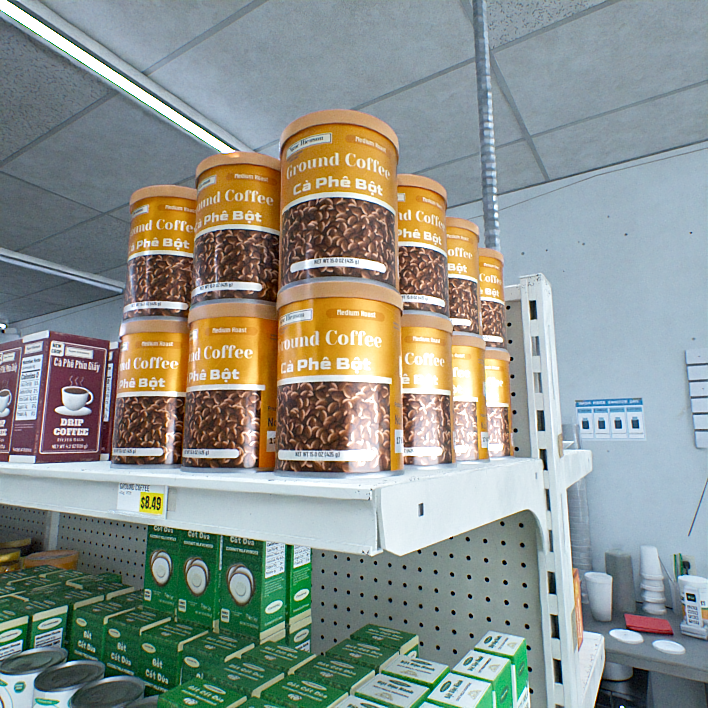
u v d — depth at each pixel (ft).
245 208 1.374
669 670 5.359
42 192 9.202
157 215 1.570
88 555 3.824
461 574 2.279
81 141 7.629
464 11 5.329
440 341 1.474
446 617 2.286
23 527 4.397
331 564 2.655
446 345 1.497
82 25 5.490
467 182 8.881
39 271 13.516
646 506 7.380
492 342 2.052
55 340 1.852
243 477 1.110
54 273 12.799
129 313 1.544
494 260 2.135
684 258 7.591
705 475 7.057
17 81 6.341
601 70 6.188
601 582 6.564
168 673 1.853
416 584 2.386
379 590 2.485
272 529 1.039
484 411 1.761
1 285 14.729
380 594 2.479
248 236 1.362
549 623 2.002
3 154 7.970
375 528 0.911
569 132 7.446
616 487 7.624
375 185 1.223
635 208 8.064
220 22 5.451
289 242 1.221
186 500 1.191
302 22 5.461
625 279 7.988
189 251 1.574
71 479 1.468
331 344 1.119
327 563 2.670
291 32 5.594
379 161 1.246
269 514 1.049
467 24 5.496
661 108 6.908
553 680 1.965
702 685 6.735
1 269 13.344
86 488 1.420
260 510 1.064
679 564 6.989
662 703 6.936
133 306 1.538
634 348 7.773
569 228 8.578
